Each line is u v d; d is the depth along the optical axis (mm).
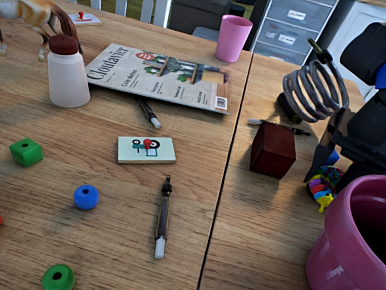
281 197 404
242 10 2827
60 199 330
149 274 287
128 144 409
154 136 445
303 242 354
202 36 2141
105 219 322
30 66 519
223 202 375
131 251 301
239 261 318
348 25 1775
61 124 423
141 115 478
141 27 764
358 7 1697
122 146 403
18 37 589
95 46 629
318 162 393
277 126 445
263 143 407
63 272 249
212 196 379
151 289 277
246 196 391
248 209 375
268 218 371
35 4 459
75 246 293
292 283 311
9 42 567
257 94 617
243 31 648
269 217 372
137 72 557
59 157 376
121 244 304
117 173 375
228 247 328
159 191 367
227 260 316
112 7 2885
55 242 292
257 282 304
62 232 301
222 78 623
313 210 398
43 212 313
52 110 442
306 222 379
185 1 2330
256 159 410
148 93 500
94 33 677
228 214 363
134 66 575
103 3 2919
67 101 445
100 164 381
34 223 302
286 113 565
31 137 392
